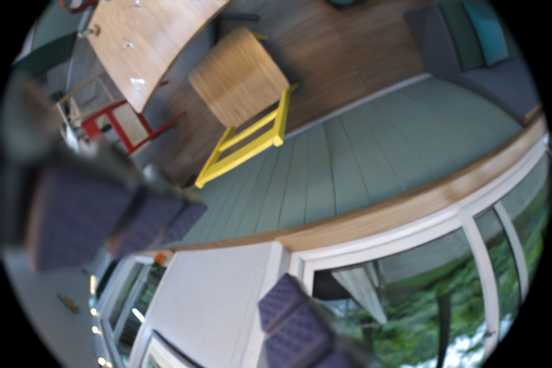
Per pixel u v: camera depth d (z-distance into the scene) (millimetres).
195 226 1066
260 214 757
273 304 59
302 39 884
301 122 1264
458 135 358
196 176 1863
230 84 747
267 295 69
